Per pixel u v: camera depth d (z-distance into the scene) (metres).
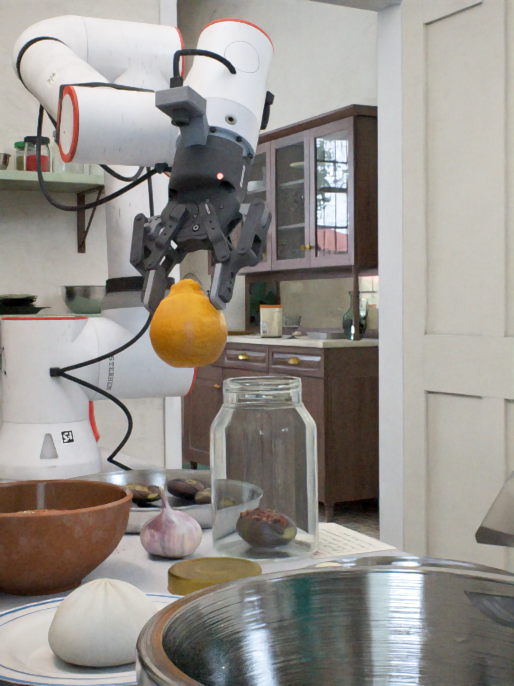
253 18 6.562
